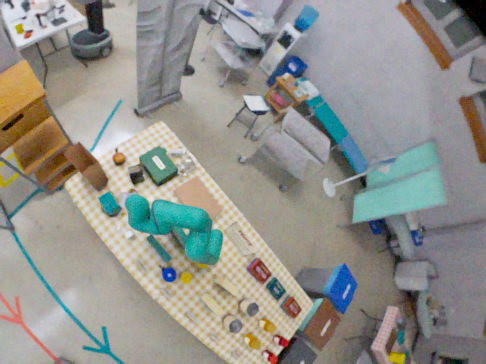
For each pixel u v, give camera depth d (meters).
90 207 0.879
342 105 2.562
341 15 1.484
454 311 2.639
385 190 2.050
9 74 0.510
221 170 2.059
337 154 3.062
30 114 0.637
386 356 1.783
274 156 1.903
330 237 2.580
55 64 1.405
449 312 2.785
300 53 2.362
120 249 0.913
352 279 1.720
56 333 1.159
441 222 2.262
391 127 2.174
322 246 2.482
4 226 0.998
